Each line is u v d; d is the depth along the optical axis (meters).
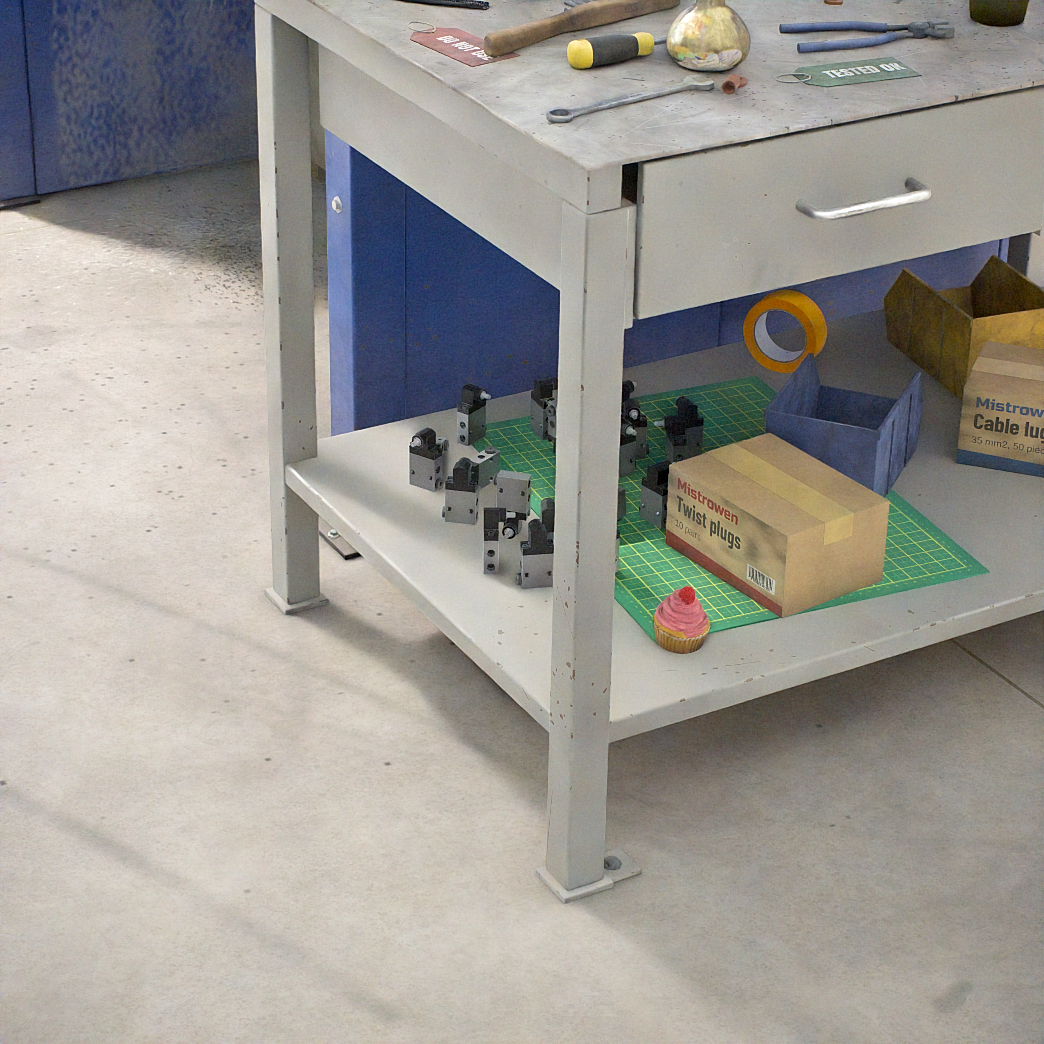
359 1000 2.824
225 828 3.100
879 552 3.166
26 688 3.364
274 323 3.363
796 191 2.718
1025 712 3.352
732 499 3.135
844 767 3.235
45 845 3.064
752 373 3.714
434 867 3.039
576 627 2.825
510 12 2.994
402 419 3.646
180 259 4.610
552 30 2.897
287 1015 2.800
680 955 2.902
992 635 3.520
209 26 4.887
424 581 3.178
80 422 4.039
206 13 4.873
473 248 3.597
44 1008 2.803
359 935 2.924
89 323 4.364
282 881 3.010
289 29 3.180
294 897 2.984
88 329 4.343
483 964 2.882
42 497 3.822
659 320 3.814
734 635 3.078
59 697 3.347
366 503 3.352
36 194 4.871
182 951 2.893
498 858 3.056
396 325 3.575
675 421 3.395
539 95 2.745
